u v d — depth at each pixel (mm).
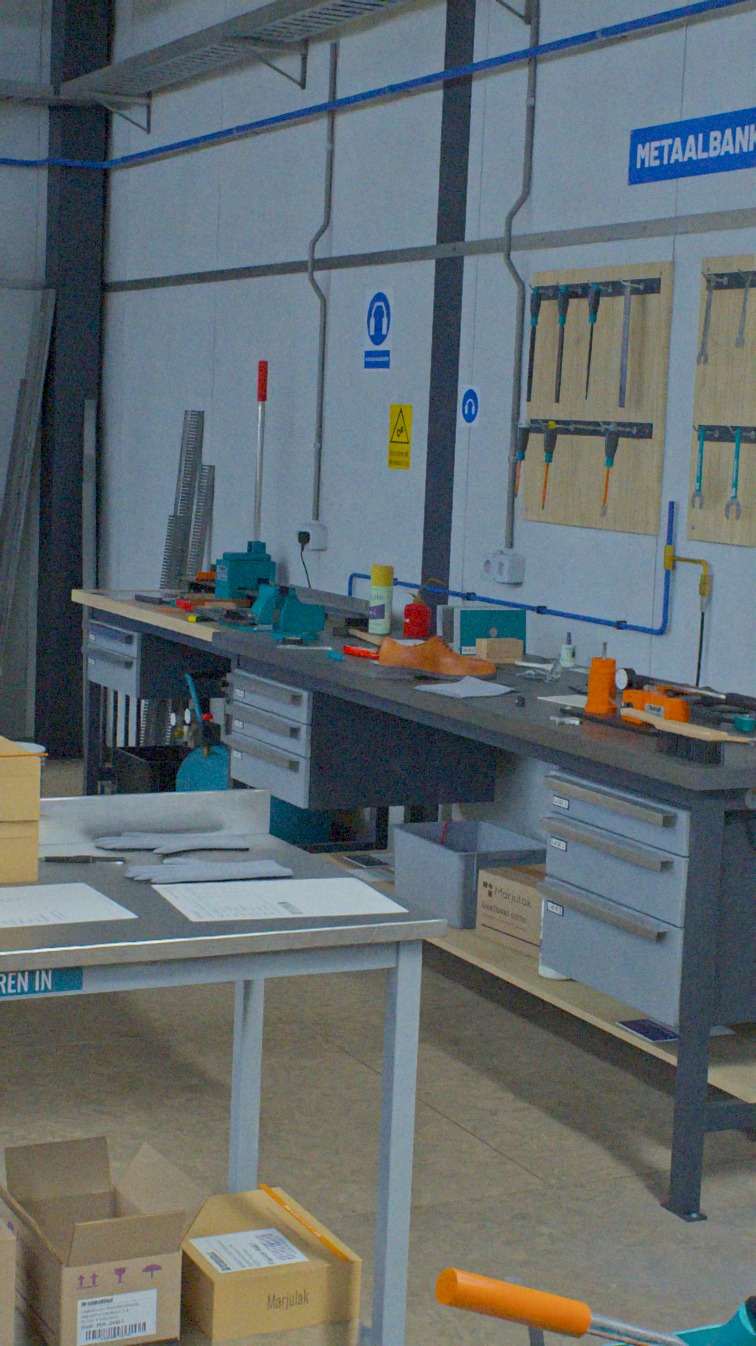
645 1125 4630
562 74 5736
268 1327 2927
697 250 5190
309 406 7215
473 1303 1365
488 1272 3790
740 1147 4513
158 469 8508
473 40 6166
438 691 4891
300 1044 5120
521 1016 5445
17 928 2650
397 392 6630
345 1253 2999
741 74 5022
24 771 2880
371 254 6731
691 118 5205
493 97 6071
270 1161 4307
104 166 8795
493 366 6091
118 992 5509
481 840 5793
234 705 5962
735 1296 3730
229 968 2706
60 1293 2804
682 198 5243
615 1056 5131
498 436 6071
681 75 5240
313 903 2853
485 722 4646
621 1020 4617
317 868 3078
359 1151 4388
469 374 6218
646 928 4104
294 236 7307
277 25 6823
